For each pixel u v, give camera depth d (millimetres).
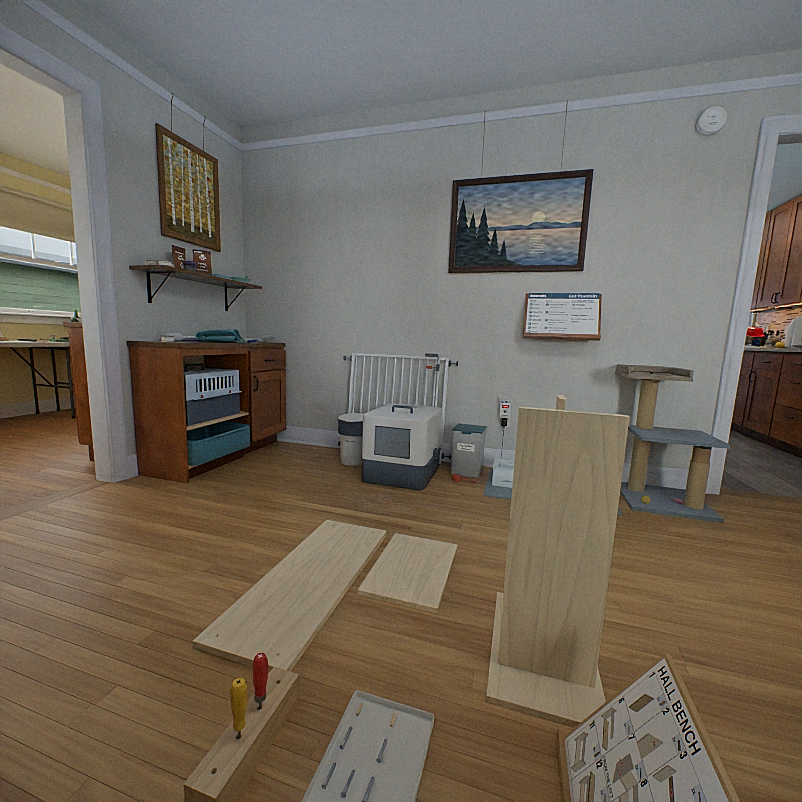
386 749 843
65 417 3859
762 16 1840
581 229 2422
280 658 1049
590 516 939
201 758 815
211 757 752
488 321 2678
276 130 2936
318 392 3137
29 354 3918
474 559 1600
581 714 923
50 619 1187
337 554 1561
